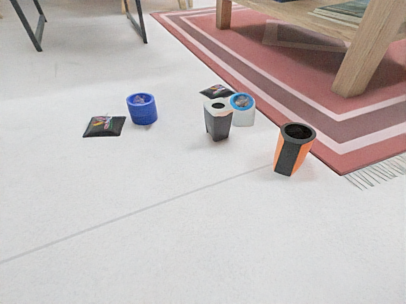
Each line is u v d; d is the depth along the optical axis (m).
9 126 0.595
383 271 0.341
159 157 0.513
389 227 0.390
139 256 0.351
